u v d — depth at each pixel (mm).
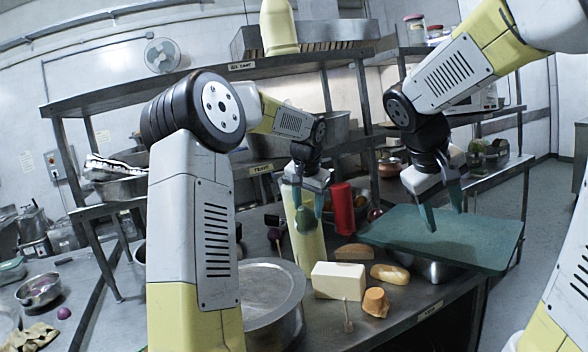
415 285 818
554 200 2706
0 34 2363
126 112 3225
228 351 244
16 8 2383
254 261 821
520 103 1679
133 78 3183
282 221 1392
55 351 628
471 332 935
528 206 2747
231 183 329
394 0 3624
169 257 258
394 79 4148
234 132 341
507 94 3295
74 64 2869
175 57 3325
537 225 2355
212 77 327
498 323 1475
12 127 2670
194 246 258
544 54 172
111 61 3041
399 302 763
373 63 1487
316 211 796
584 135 2239
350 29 3260
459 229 845
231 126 337
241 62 948
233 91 359
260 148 1082
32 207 2706
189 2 3246
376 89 4452
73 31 2779
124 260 1289
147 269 272
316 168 714
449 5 2859
